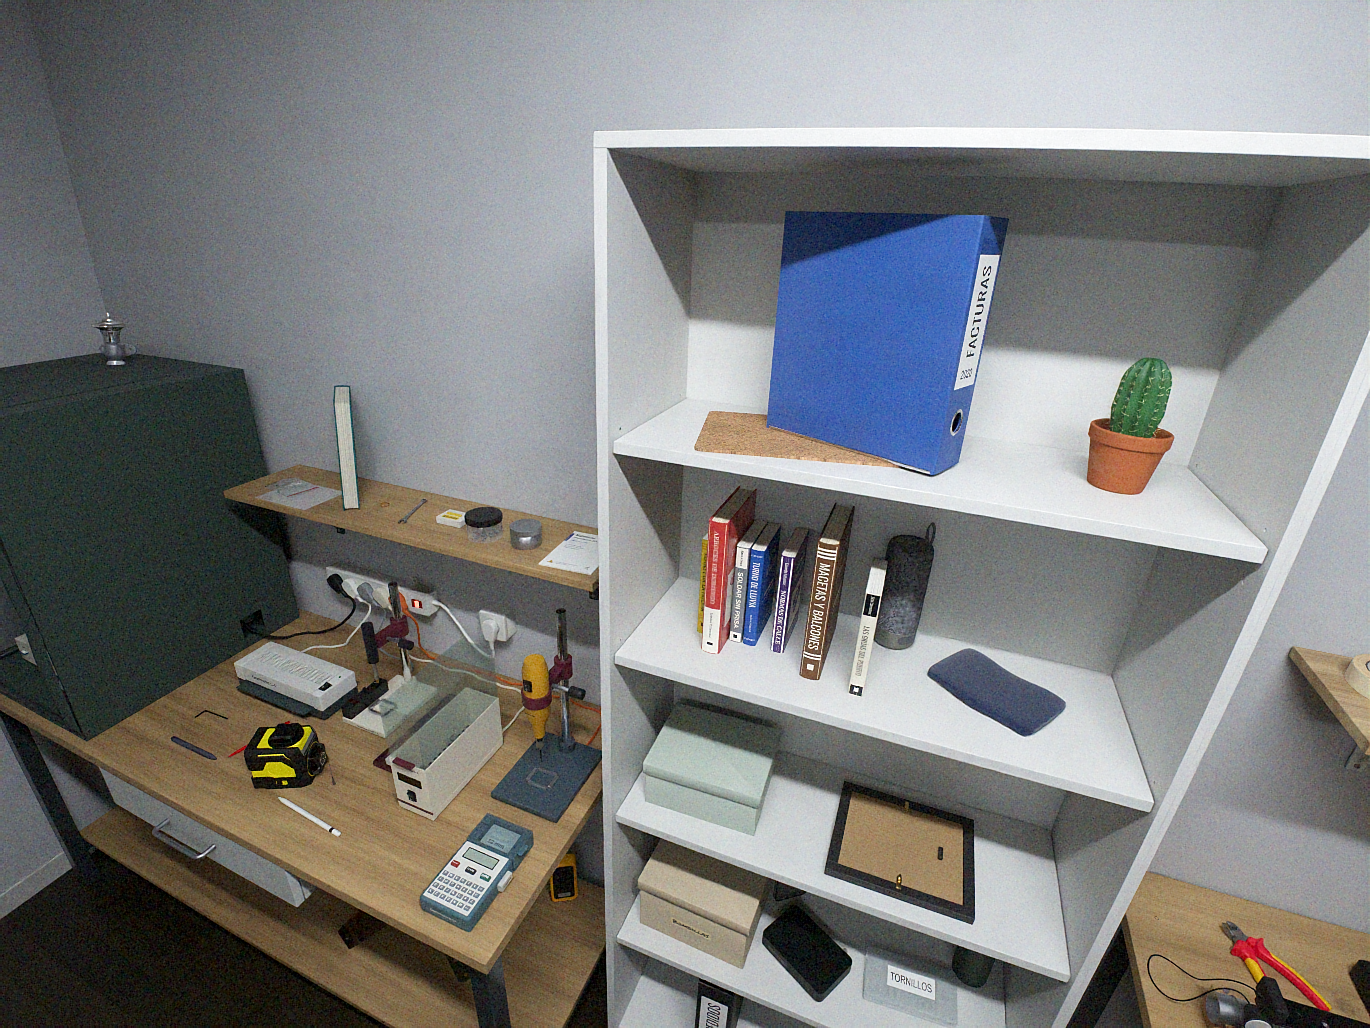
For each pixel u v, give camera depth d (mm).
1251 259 784
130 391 1298
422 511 1378
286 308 1446
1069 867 1042
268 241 1396
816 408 899
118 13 1331
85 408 1227
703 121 982
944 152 656
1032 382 929
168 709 1431
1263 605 657
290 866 1101
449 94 1119
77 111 1482
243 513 1580
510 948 1558
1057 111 816
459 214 1196
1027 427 953
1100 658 1031
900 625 1051
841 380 859
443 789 1204
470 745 1263
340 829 1169
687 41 949
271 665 1482
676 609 1170
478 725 1278
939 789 1235
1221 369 836
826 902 1409
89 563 1280
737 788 1122
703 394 1129
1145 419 747
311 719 1427
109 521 1302
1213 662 719
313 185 1298
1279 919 1052
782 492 1138
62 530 1225
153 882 1666
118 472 1302
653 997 1532
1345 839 994
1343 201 616
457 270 1241
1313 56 705
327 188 1287
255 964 1632
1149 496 775
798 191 956
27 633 1232
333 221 1311
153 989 1557
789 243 861
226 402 1491
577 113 1048
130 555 1351
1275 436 676
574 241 1130
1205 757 1035
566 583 1148
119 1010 1506
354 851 1129
